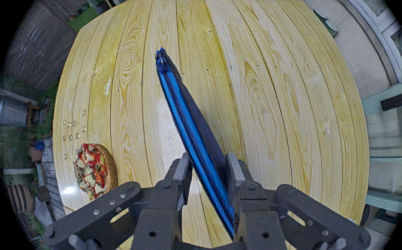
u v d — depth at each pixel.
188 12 0.330
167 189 0.055
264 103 0.276
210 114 0.275
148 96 0.286
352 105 0.269
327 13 0.433
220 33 0.309
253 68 0.290
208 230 0.236
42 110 1.254
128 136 0.273
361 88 0.414
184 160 0.085
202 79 0.288
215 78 0.287
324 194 0.235
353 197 0.219
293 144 0.260
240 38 0.305
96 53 0.323
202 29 0.314
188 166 0.080
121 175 0.259
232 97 0.280
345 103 0.271
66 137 0.278
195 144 0.081
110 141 0.272
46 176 1.096
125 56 0.309
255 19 0.320
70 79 0.315
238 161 0.092
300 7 0.344
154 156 0.265
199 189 0.253
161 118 0.277
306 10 0.342
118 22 0.345
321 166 0.248
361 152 0.243
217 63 0.294
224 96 0.280
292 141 0.261
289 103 0.275
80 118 0.286
